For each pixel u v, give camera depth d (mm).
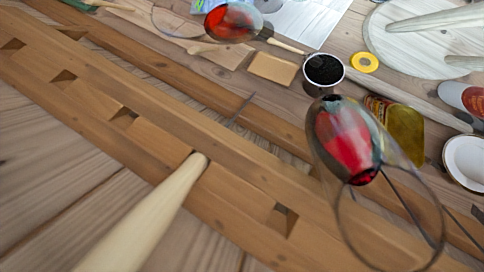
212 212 114
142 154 126
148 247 73
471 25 157
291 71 284
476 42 285
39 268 75
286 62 291
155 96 145
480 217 225
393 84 300
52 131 129
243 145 134
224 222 112
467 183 235
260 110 277
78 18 322
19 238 80
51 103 140
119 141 130
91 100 141
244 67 316
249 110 262
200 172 117
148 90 149
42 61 153
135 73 251
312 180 129
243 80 308
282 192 117
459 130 253
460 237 189
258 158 127
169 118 135
